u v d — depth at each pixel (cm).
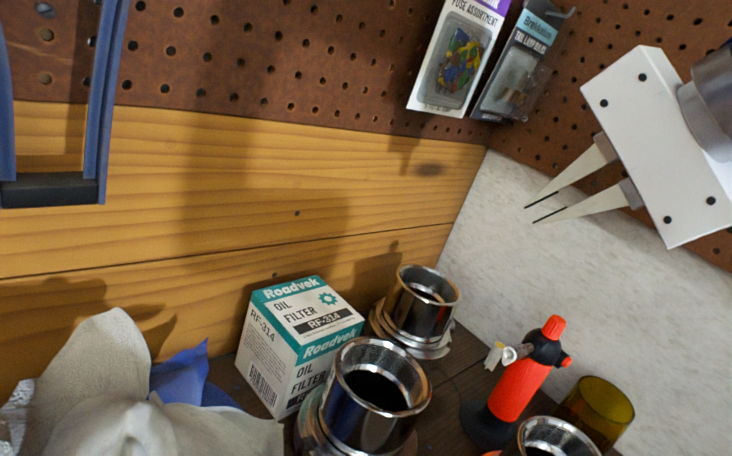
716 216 24.8
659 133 26.6
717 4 38.3
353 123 40.2
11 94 17.7
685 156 25.6
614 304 49.7
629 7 43.4
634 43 43.6
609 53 45.8
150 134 28.6
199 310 39.5
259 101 32.6
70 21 21.6
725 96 22.1
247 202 36.8
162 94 27.7
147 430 19.3
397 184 49.9
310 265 46.8
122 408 18.9
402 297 48.4
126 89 26.1
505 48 45.2
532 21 45.4
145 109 27.5
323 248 46.8
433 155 51.7
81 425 17.8
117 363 24.7
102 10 18.5
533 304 57.2
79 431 17.3
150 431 19.4
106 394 22.3
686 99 24.7
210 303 39.9
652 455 46.4
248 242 39.2
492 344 62.0
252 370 41.8
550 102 51.4
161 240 33.2
